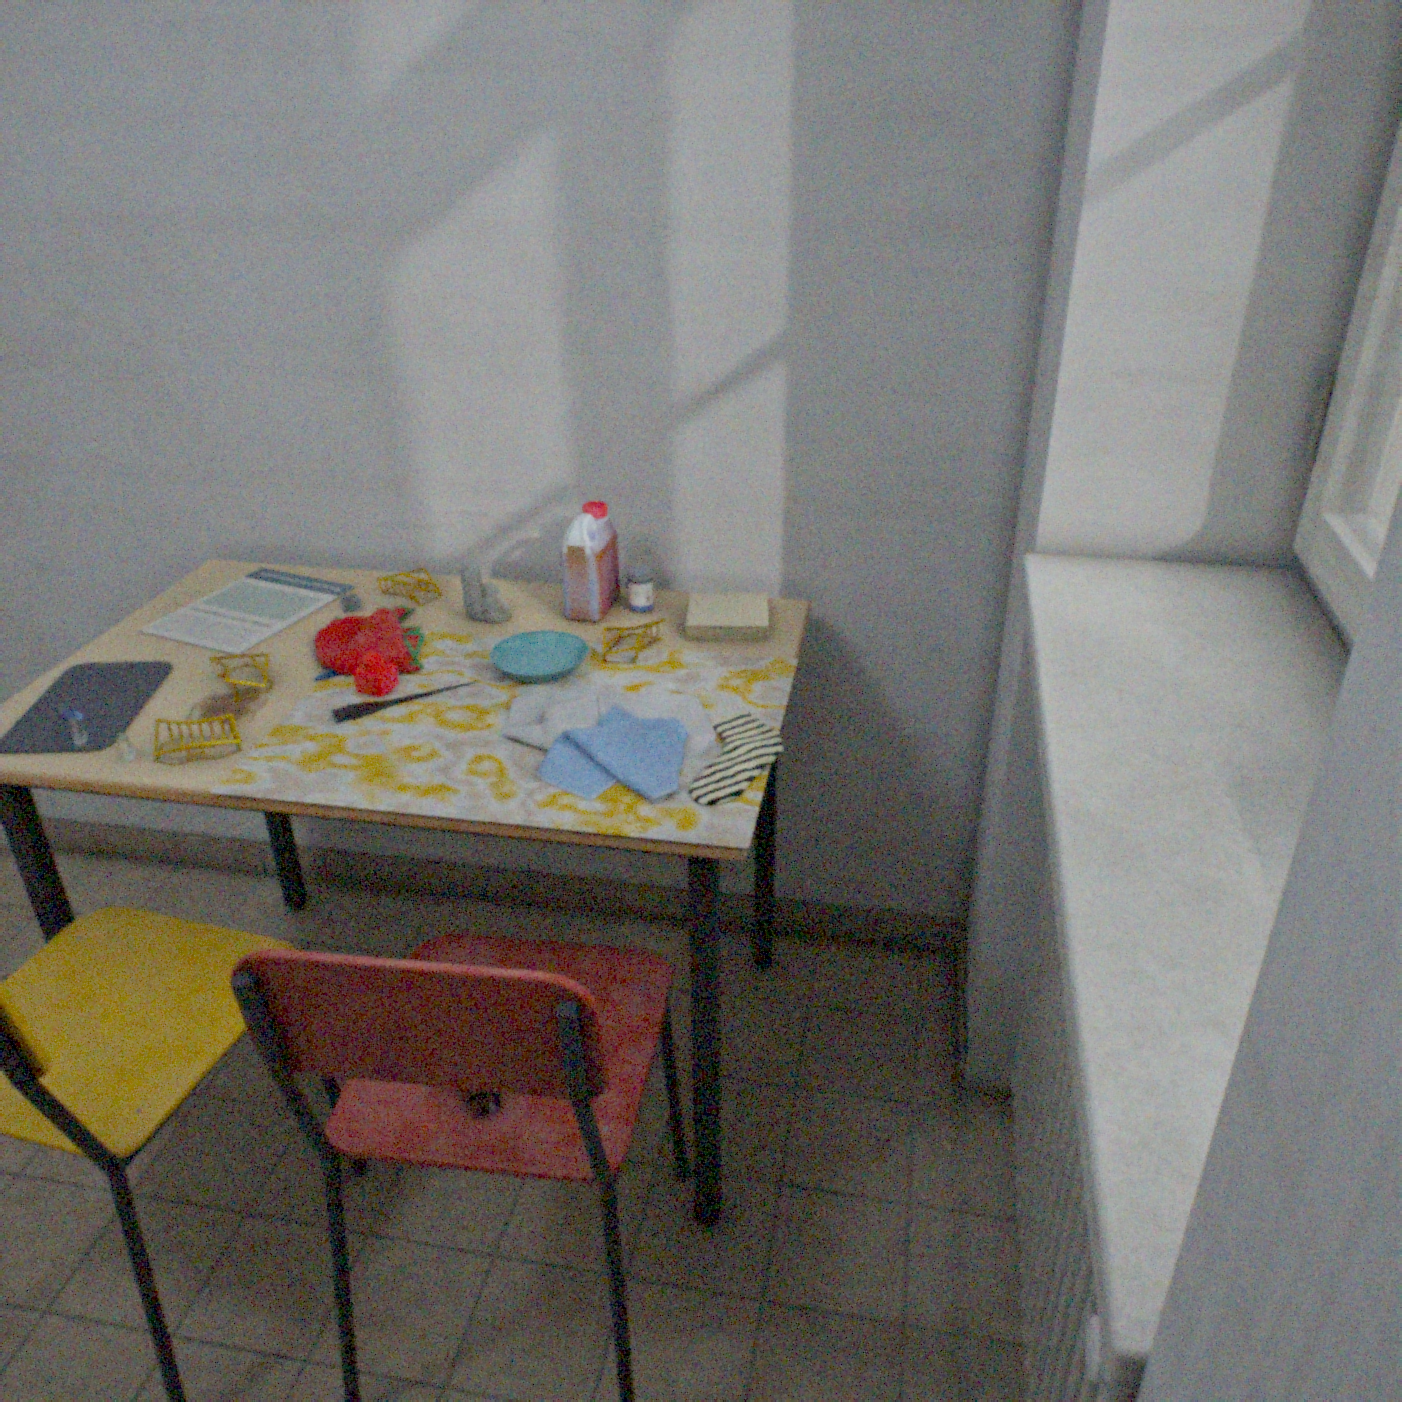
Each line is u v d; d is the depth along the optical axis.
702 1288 1.707
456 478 2.034
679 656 1.796
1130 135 1.295
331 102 1.772
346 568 2.164
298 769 1.531
